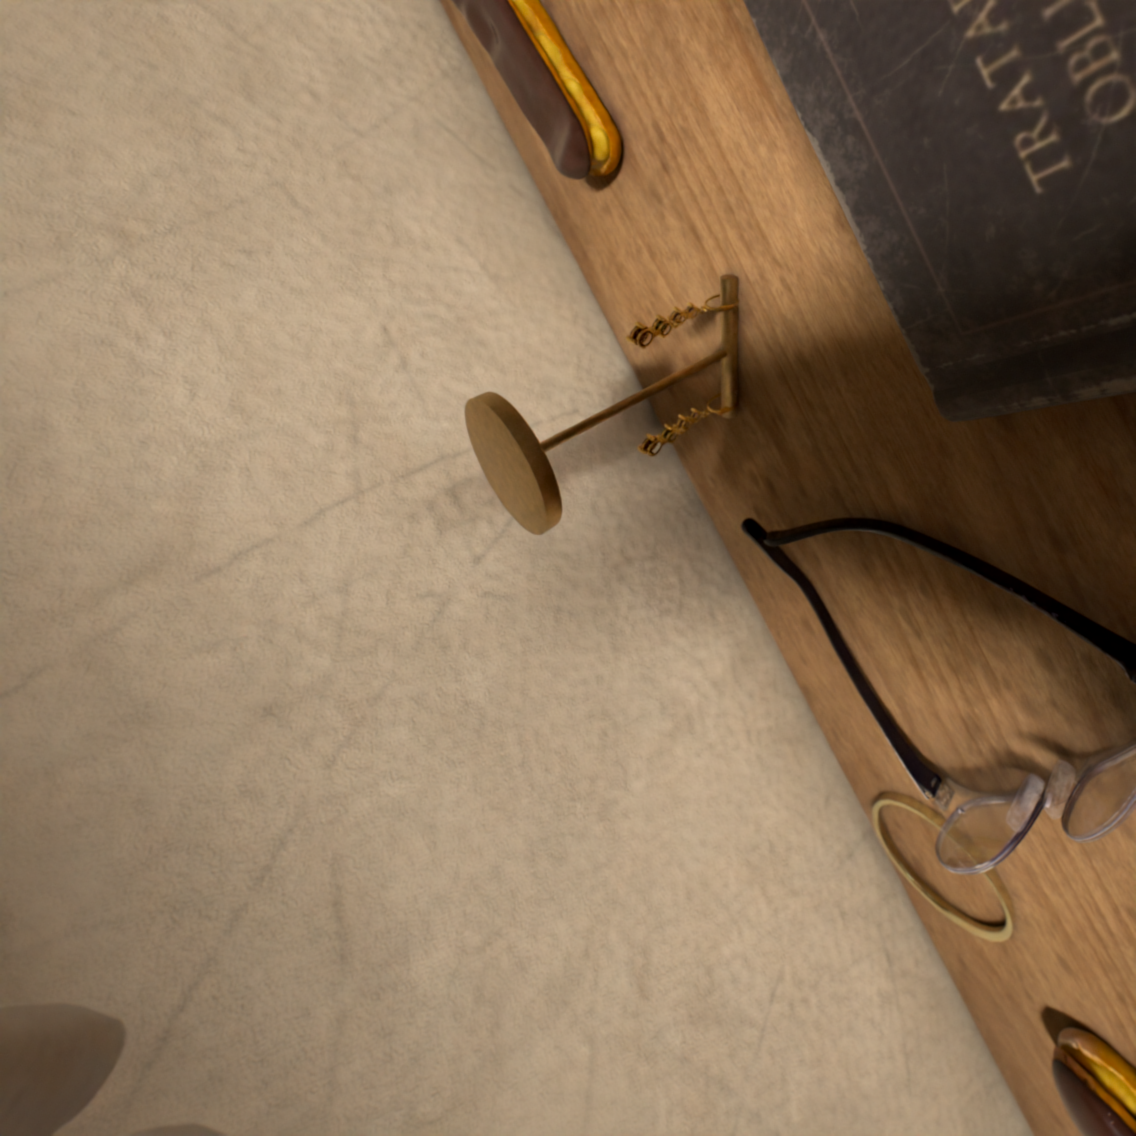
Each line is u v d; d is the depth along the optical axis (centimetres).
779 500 23.8
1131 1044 21.3
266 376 19.6
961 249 10.8
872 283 16.9
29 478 15.7
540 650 22.3
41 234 17.3
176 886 15.1
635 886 21.8
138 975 14.3
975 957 26.4
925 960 28.8
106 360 17.3
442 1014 17.4
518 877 19.6
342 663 18.5
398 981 17.1
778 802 26.5
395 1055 16.6
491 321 25.1
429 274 24.1
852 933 26.8
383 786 18.2
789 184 17.6
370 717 18.5
